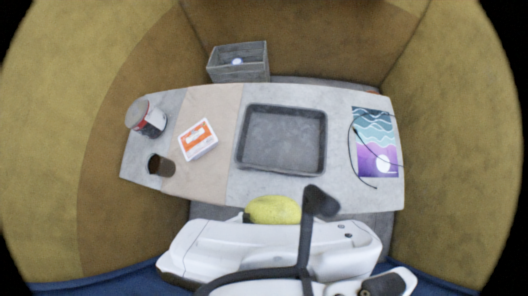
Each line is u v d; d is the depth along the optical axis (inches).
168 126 25.52
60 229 8.25
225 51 51.95
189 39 42.86
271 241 4.86
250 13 37.34
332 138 20.68
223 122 23.84
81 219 13.62
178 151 23.58
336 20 33.95
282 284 2.02
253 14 37.66
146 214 32.16
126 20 17.58
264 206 7.53
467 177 11.26
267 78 56.09
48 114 7.77
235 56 54.51
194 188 21.36
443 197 19.00
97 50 14.27
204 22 40.65
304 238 2.63
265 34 45.50
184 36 39.77
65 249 7.68
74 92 12.31
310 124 21.61
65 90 10.30
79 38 9.16
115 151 23.71
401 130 42.71
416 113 33.29
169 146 24.16
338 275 3.10
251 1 32.83
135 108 20.56
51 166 8.89
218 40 49.19
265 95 24.31
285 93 23.93
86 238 13.46
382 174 17.85
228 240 4.90
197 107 25.60
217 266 3.55
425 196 26.78
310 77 64.25
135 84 26.77
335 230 5.08
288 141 21.34
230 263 3.68
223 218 51.59
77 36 8.52
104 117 20.18
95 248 14.75
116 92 22.04
